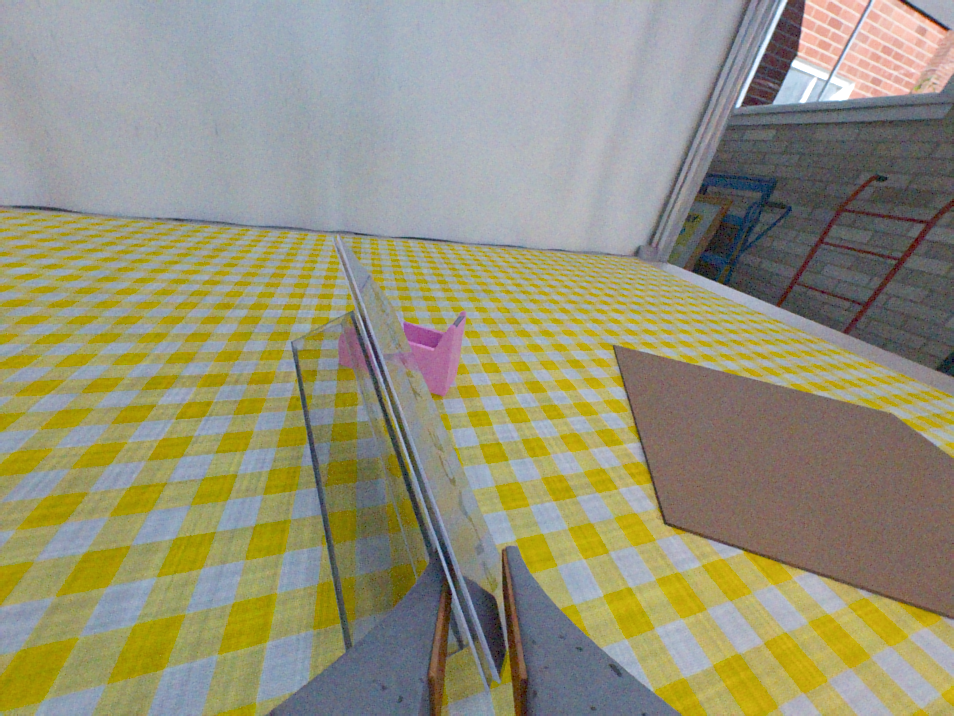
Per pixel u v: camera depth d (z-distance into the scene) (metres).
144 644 0.126
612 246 0.926
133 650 0.124
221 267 0.452
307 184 0.658
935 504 0.246
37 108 0.509
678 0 0.680
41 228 0.483
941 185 1.649
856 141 1.921
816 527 0.213
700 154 0.806
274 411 0.238
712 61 0.756
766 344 0.491
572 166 0.784
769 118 2.301
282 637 0.133
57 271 0.375
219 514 0.171
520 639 0.063
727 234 2.344
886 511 0.233
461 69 0.636
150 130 0.562
